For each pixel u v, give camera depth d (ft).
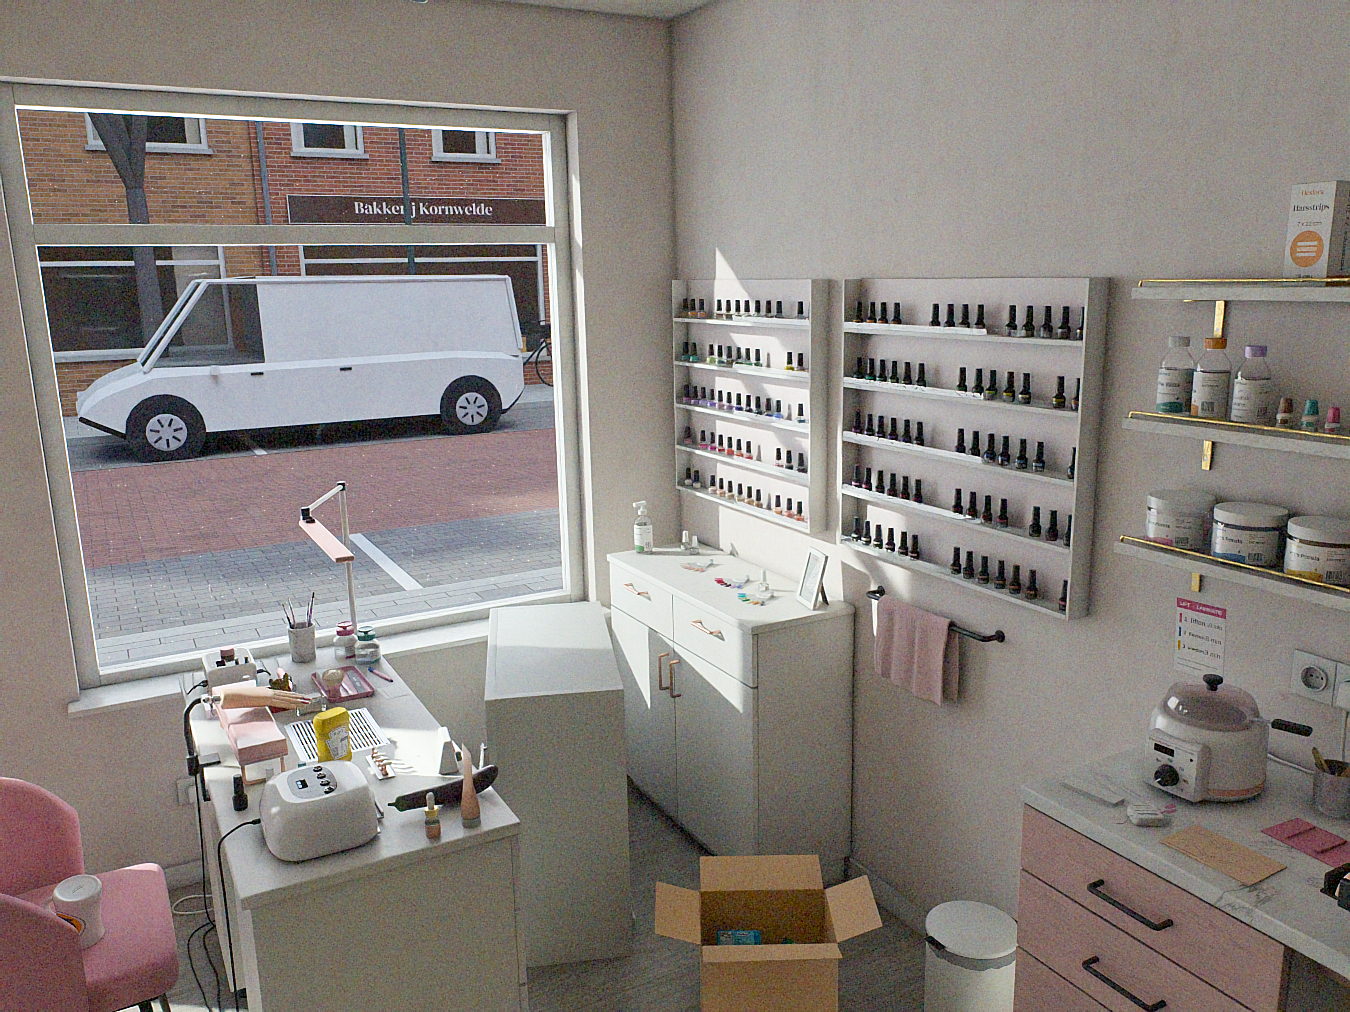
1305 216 5.645
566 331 12.028
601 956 9.469
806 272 10.051
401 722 8.242
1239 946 5.116
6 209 9.323
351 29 10.104
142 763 10.386
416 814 6.832
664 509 12.704
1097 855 5.807
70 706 9.889
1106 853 5.751
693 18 11.227
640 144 11.720
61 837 7.996
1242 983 5.128
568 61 11.165
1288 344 6.143
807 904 8.909
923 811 9.525
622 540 12.505
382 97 10.345
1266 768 6.378
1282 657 6.407
